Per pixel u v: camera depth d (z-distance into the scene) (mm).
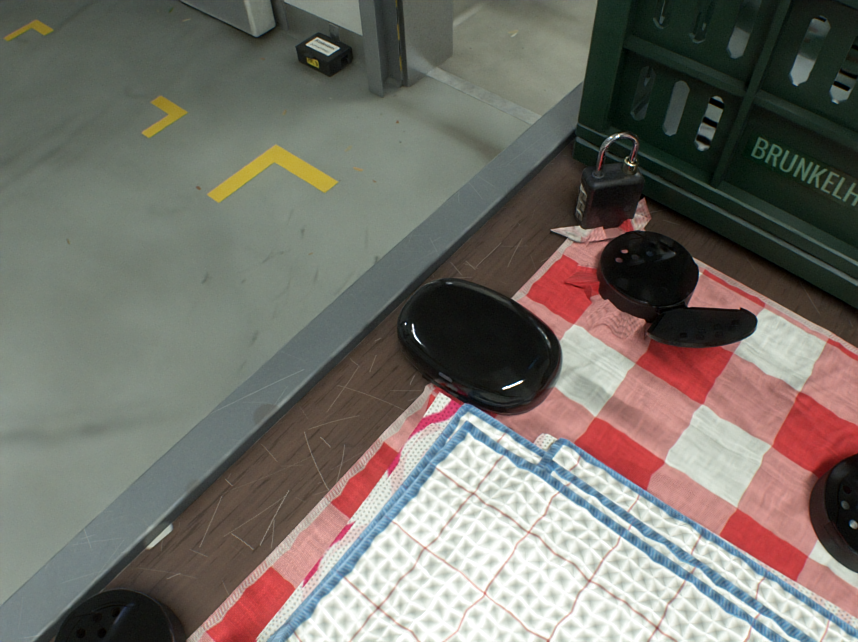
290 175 1697
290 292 1476
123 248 1571
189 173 1717
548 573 256
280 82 1935
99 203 1666
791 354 329
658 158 363
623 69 348
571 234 375
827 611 250
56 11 2271
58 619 259
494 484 283
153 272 1524
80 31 2174
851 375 320
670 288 336
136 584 274
